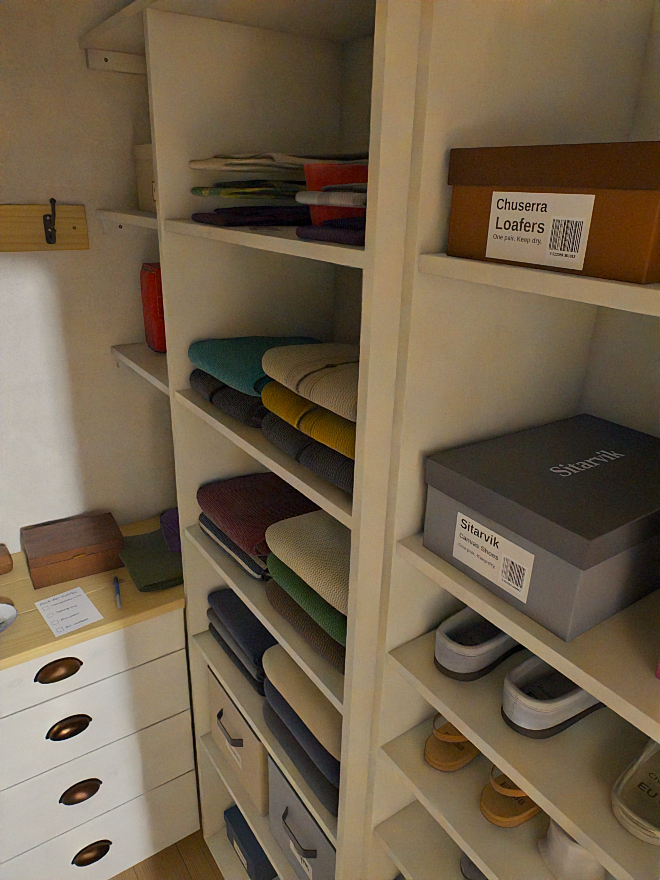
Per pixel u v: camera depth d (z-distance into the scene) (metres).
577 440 0.809
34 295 1.460
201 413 1.169
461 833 0.812
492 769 0.827
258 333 1.336
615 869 0.603
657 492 0.673
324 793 1.072
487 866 0.773
